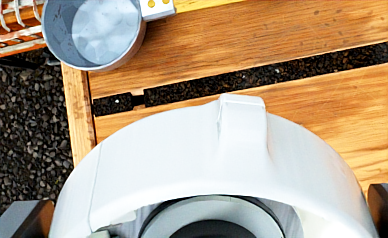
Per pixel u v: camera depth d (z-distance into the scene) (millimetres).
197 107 119
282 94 377
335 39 368
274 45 379
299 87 374
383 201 122
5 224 121
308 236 136
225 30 389
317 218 134
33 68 1357
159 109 402
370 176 359
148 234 127
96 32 410
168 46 401
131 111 408
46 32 385
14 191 1385
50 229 119
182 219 126
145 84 405
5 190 1399
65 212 113
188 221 126
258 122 106
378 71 359
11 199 1391
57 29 400
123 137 118
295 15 375
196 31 395
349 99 364
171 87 400
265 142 106
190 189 101
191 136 111
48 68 1373
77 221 106
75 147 420
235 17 387
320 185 107
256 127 106
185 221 126
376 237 111
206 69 392
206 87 392
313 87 371
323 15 370
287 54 376
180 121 116
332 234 136
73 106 421
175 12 374
